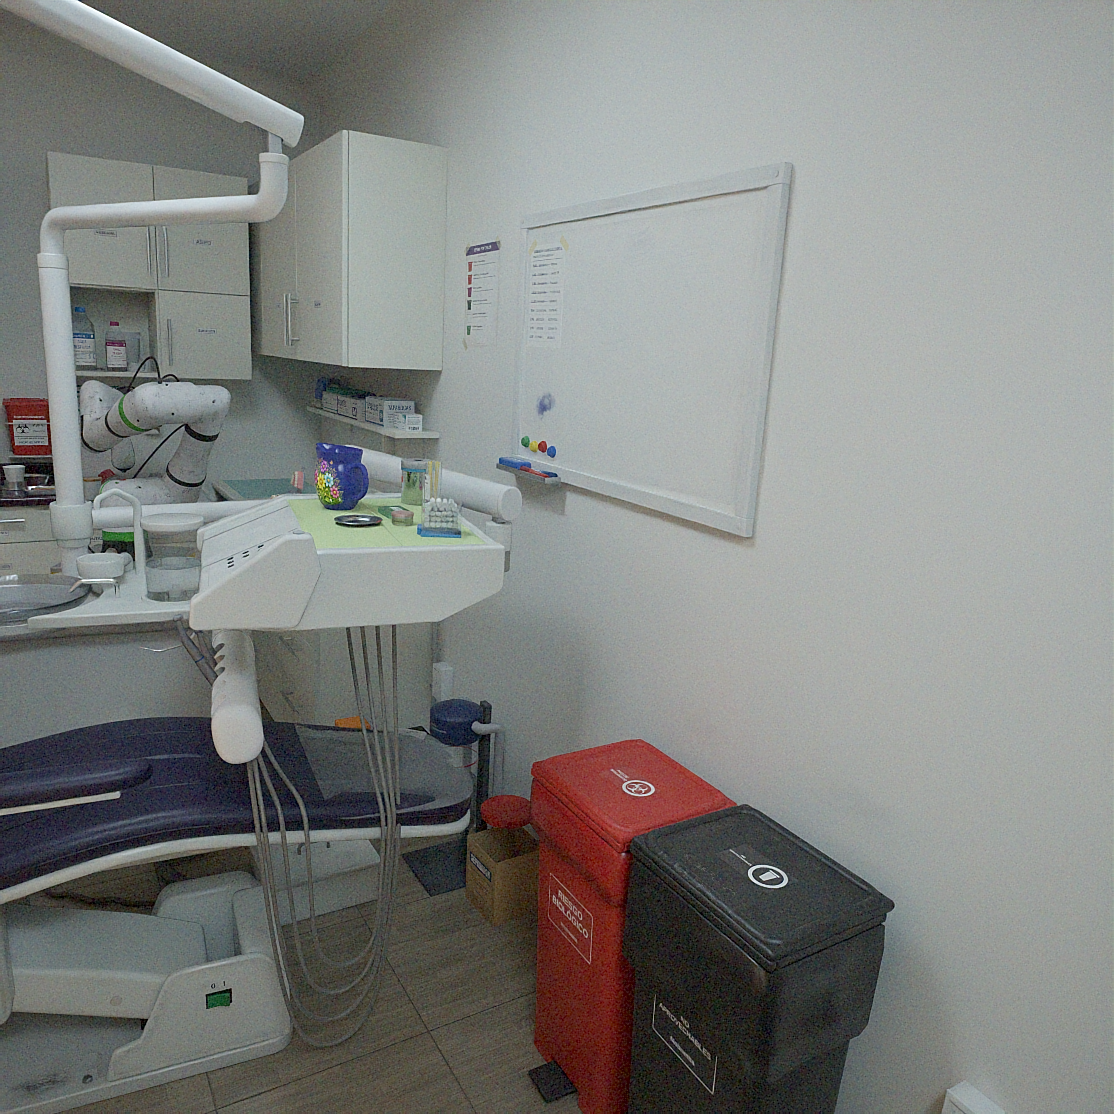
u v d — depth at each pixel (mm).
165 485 2821
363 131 3161
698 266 1643
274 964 1779
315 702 2759
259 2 2670
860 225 1335
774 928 1232
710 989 1291
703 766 1765
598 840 1537
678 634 1802
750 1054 1230
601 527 2018
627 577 1944
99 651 1959
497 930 2262
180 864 2458
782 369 1497
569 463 2094
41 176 3147
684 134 1665
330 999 1988
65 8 1295
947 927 1297
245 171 3494
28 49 3037
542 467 2191
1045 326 1103
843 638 1428
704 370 1652
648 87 1747
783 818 1579
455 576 1493
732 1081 1288
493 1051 1868
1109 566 1059
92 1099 1673
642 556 1889
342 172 2427
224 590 1330
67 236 2985
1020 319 1131
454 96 2501
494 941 2219
